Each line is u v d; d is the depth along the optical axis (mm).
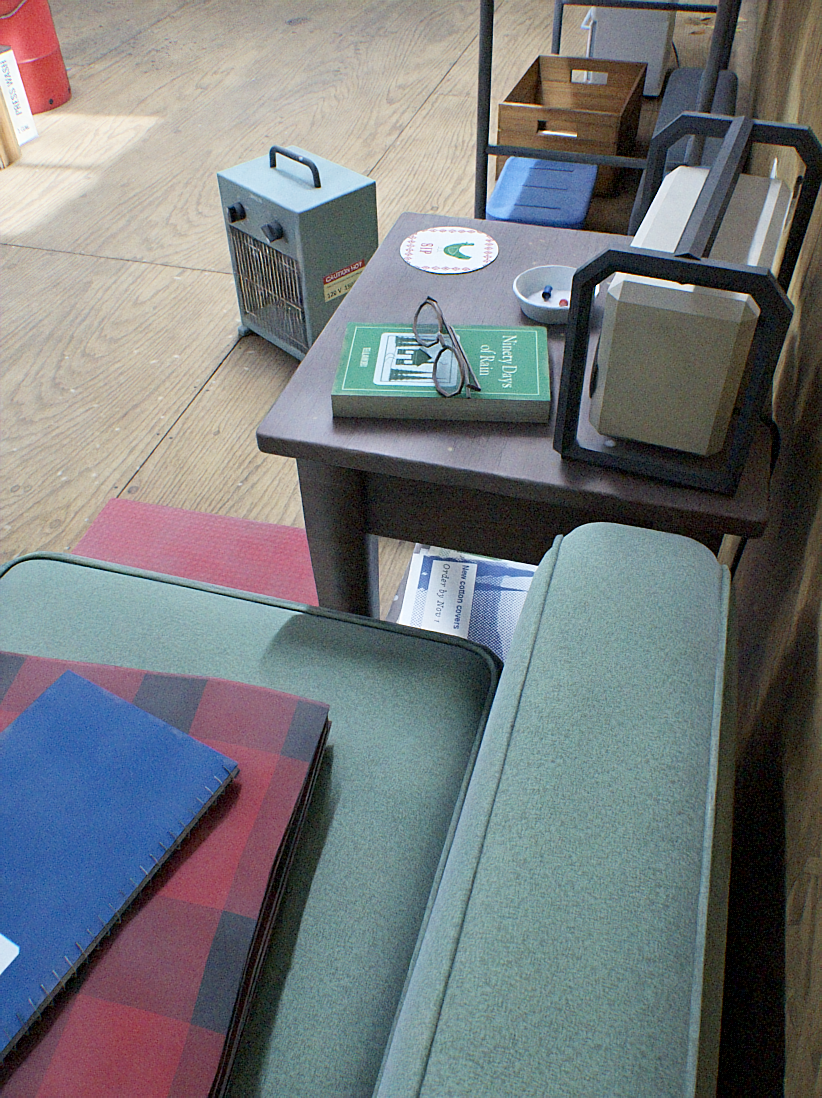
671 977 401
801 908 494
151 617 773
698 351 621
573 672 514
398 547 1442
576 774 467
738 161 670
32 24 2694
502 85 2914
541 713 499
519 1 3579
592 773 467
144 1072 477
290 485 1554
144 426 1681
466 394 731
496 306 872
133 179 2463
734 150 679
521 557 806
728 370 623
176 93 2929
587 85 2513
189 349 1861
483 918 422
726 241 655
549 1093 365
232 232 1750
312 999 555
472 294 889
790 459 802
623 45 2695
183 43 3296
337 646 753
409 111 2772
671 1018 390
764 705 705
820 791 501
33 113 2822
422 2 3599
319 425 746
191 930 526
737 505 667
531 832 446
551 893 423
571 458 699
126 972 511
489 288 897
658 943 408
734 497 673
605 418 687
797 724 585
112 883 537
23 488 1564
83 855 549
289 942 577
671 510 672
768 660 724
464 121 2705
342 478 780
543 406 730
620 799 457
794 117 1328
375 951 583
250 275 1763
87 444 1647
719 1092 603
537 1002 390
